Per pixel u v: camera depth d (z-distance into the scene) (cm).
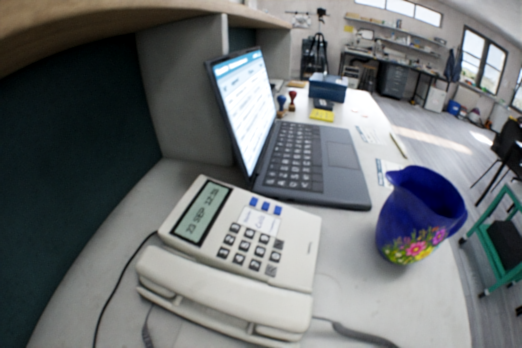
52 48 10.6
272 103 51.2
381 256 25.4
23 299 11.3
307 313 15.2
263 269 21.9
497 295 62.7
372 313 19.3
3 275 9.1
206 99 32.8
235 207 27.5
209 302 15.9
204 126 36.5
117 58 24.9
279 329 15.3
